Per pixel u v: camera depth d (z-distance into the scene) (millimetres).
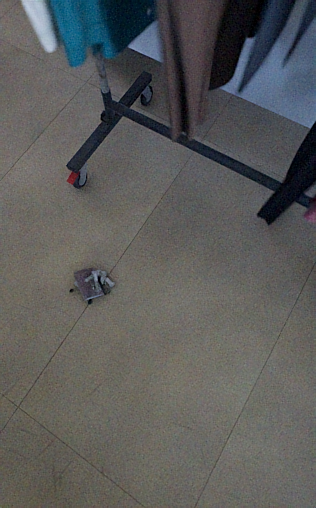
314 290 892
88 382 836
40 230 981
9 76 1189
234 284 906
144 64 1184
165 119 1100
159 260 937
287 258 925
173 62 367
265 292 895
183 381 828
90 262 942
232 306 886
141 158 1052
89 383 835
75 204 1006
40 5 415
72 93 1152
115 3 460
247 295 894
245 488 749
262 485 750
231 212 978
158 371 839
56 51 1221
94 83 1164
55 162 1059
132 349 859
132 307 895
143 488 756
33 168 1055
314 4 388
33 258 953
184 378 831
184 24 303
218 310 884
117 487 758
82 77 1175
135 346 861
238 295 895
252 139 1061
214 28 371
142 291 909
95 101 1137
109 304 900
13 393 834
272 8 367
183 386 825
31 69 1196
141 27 553
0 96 1159
